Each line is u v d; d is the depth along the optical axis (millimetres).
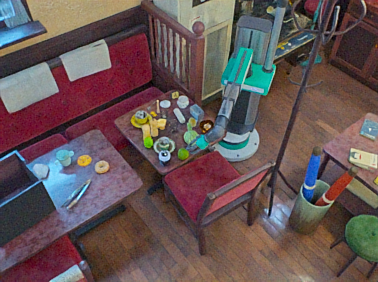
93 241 2710
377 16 3409
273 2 3710
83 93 2795
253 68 2729
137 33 2850
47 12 2385
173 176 2600
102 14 2652
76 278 1795
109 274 2558
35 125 2681
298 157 3257
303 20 3509
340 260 2659
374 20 3449
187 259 2639
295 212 2677
